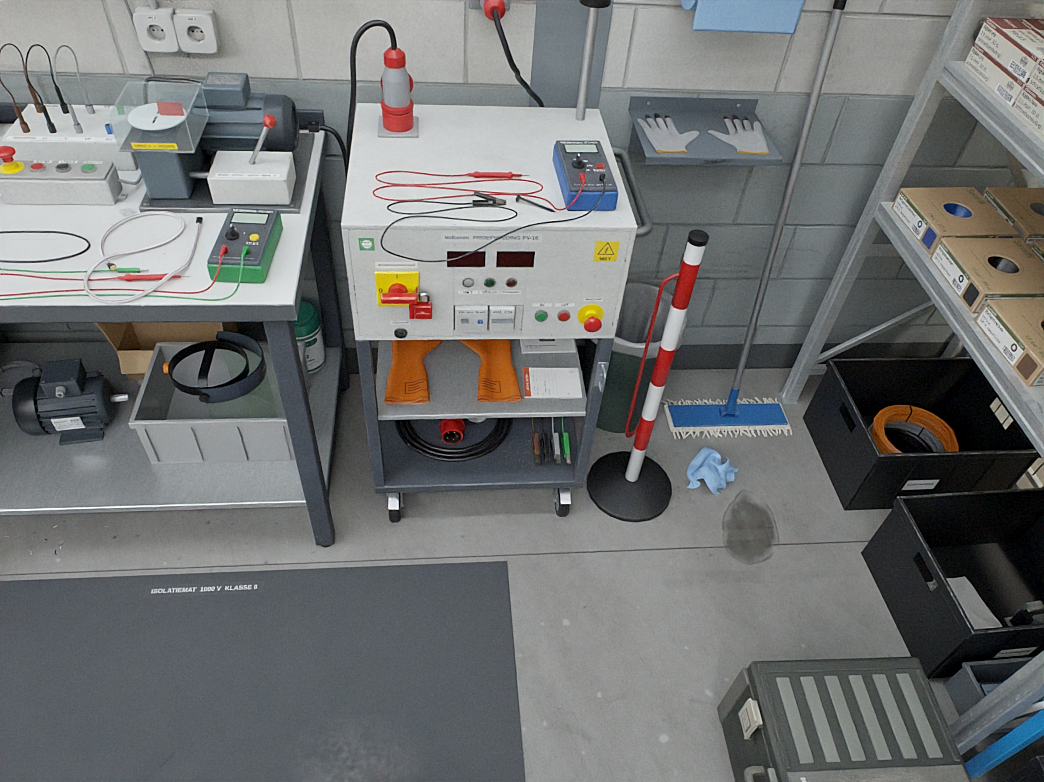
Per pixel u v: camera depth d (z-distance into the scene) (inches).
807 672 65.55
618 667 76.48
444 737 70.59
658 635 79.13
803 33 73.90
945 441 94.19
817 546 88.00
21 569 79.41
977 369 96.56
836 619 81.76
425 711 72.09
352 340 97.59
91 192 62.86
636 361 87.47
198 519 84.95
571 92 75.97
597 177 60.71
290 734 69.86
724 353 105.10
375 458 78.03
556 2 69.66
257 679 73.09
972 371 97.45
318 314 86.83
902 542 80.02
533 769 69.35
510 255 60.97
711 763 70.75
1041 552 86.54
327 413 86.40
